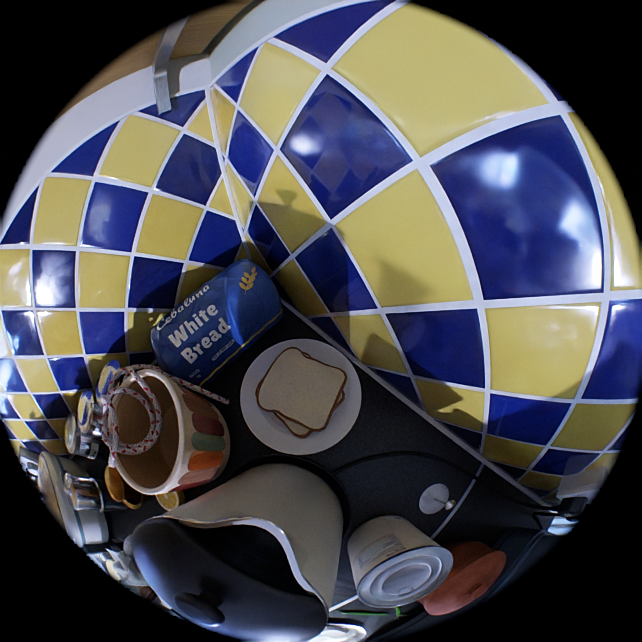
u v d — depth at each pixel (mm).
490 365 117
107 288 176
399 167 87
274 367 279
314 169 132
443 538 106
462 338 129
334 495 158
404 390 254
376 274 166
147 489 86
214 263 325
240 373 307
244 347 307
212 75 79
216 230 288
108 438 107
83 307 144
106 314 189
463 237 88
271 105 97
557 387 58
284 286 345
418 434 231
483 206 65
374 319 210
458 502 144
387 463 211
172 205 202
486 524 91
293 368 278
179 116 108
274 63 53
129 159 102
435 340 156
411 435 232
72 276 110
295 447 224
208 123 147
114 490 90
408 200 100
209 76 79
